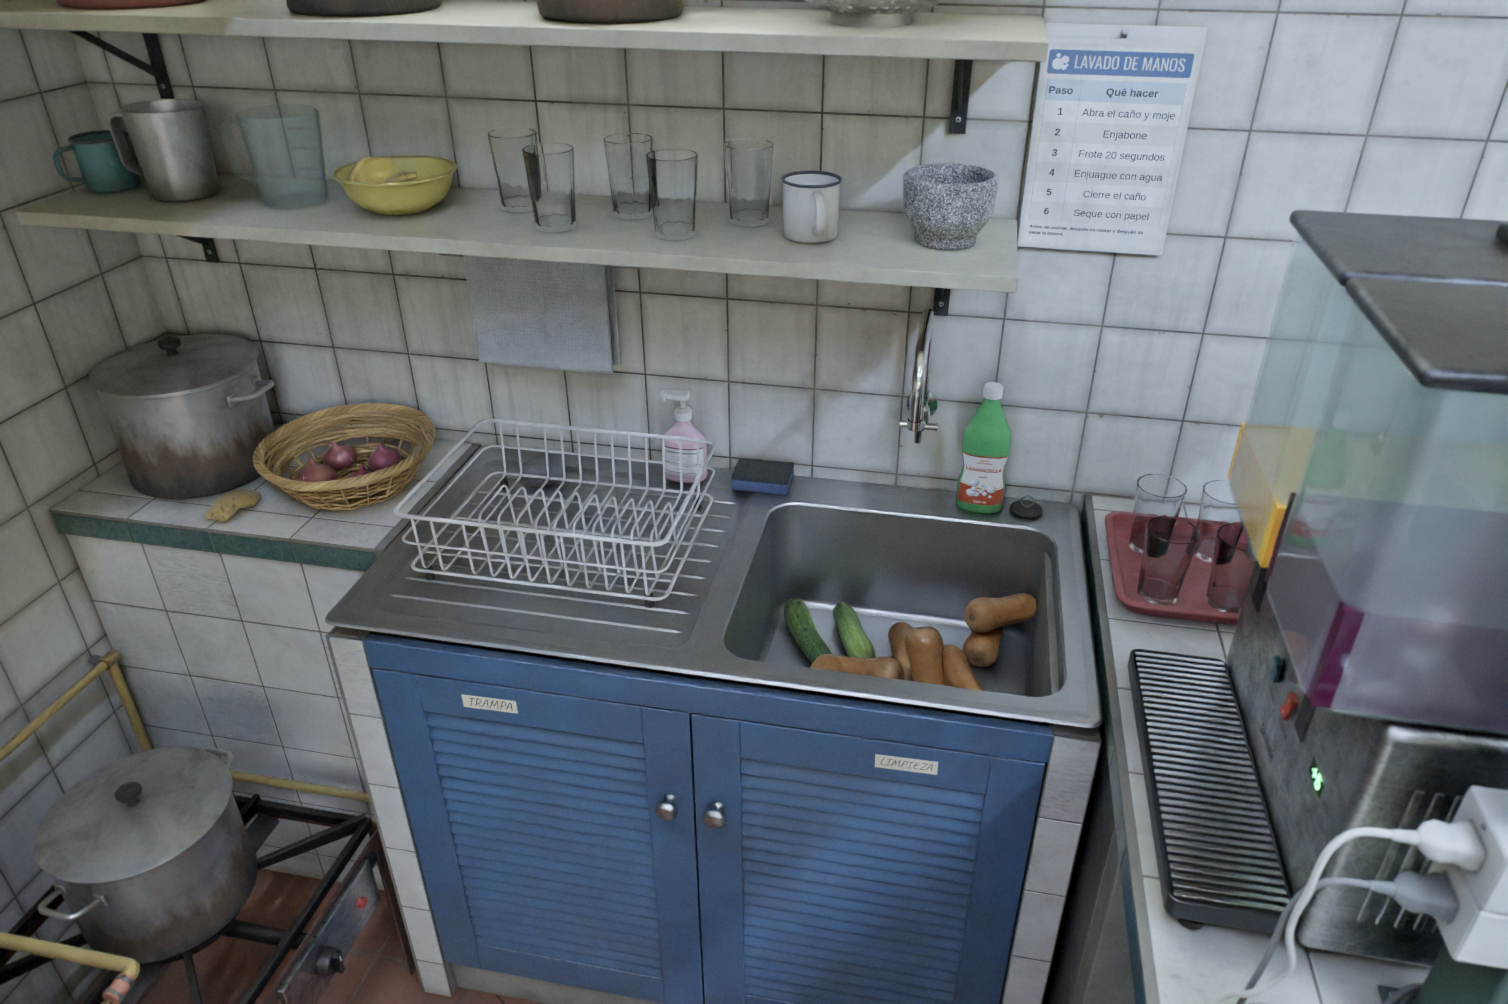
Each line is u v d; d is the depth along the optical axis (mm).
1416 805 886
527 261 1672
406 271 1812
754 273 1403
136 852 1462
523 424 1772
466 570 1616
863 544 1790
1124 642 1427
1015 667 1721
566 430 1913
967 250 1430
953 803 1445
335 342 1915
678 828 1579
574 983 1842
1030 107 1481
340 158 1729
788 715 1418
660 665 1412
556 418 1904
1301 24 1366
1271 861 1081
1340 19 1355
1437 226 998
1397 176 1434
